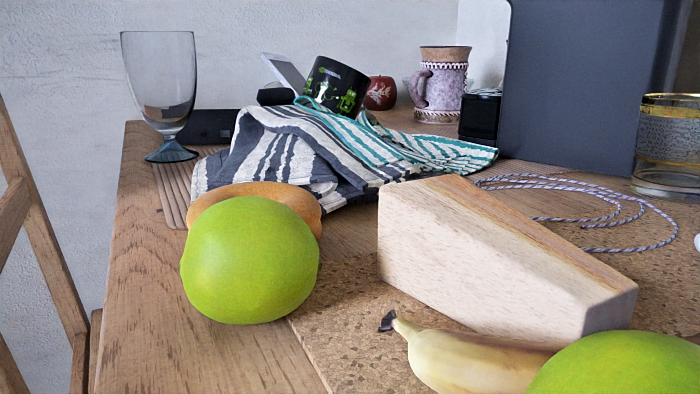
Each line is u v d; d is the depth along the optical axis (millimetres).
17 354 921
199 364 220
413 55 1063
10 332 904
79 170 867
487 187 470
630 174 502
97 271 935
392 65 1050
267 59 842
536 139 554
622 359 114
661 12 452
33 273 889
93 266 929
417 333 206
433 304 254
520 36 539
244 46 916
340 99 687
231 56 912
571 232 360
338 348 225
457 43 1090
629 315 208
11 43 770
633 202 426
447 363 182
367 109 986
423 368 189
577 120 522
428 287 254
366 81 702
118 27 823
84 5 794
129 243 349
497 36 966
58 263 734
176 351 229
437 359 185
